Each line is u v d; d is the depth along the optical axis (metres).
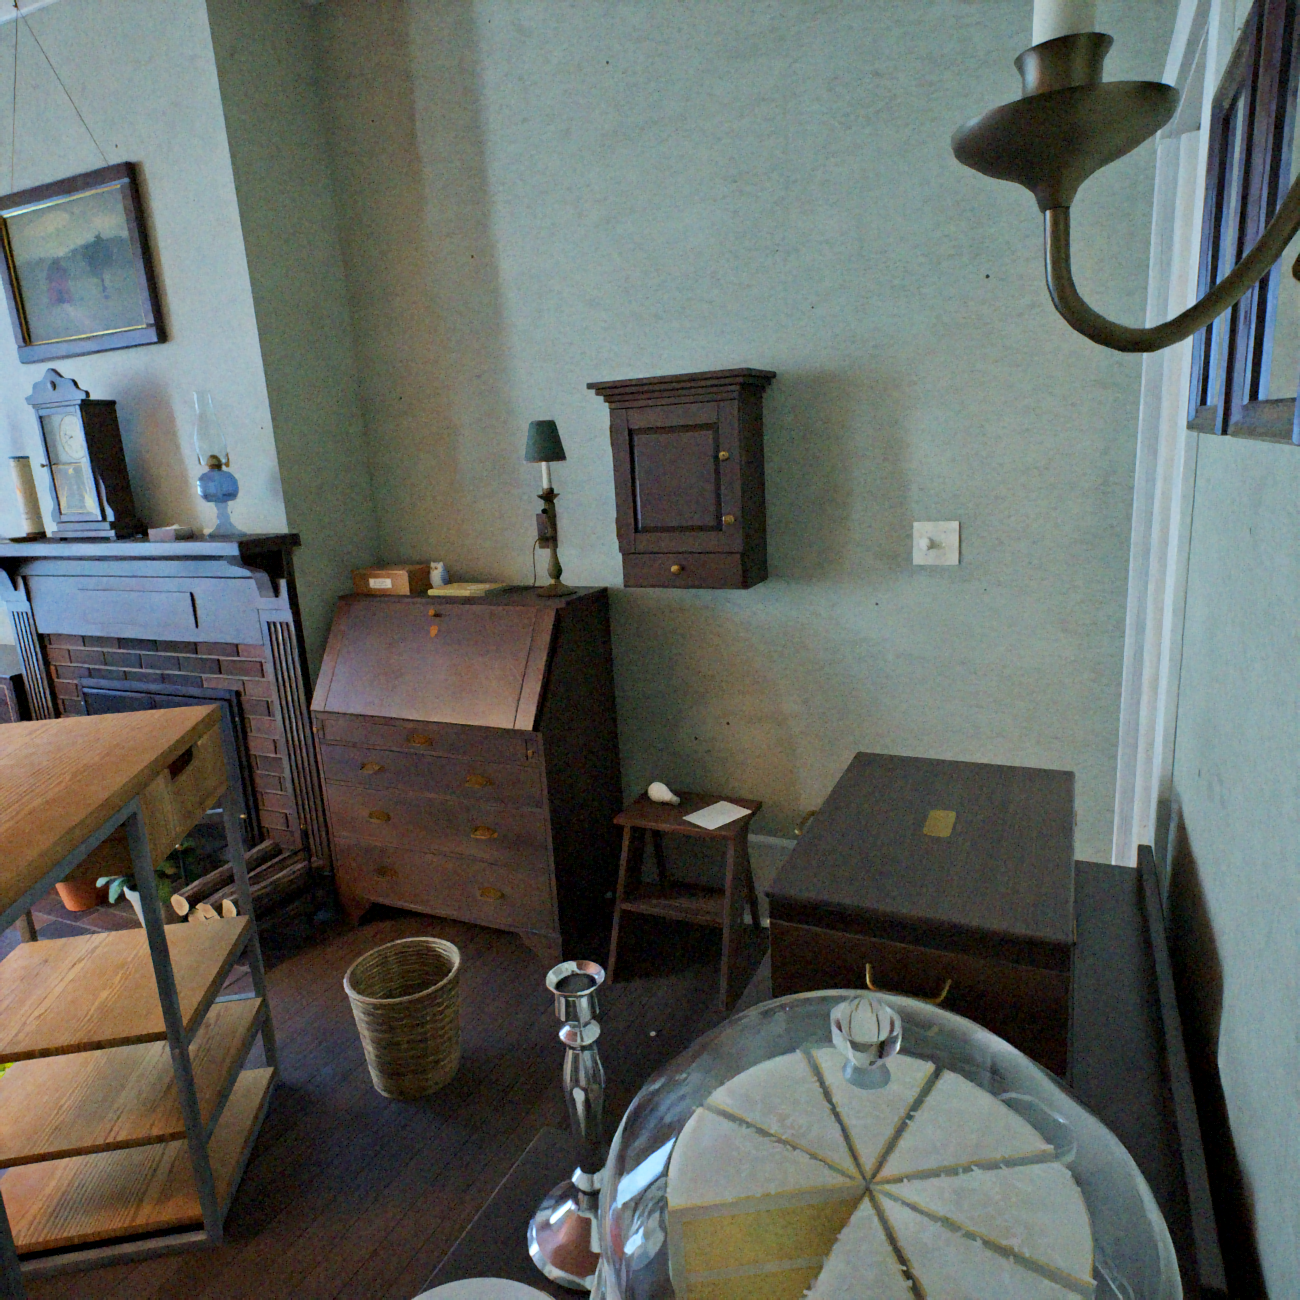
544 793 2.501
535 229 2.647
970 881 0.967
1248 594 0.787
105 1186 1.874
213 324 2.740
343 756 2.809
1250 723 0.753
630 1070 2.205
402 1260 1.728
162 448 2.960
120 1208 1.816
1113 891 1.236
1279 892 0.629
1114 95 0.342
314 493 2.895
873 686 2.525
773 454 2.495
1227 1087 0.787
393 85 2.738
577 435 2.742
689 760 2.836
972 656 2.390
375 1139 2.037
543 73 2.529
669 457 2.419
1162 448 1.959
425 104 2.707
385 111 2.770
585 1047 0.634
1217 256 1.040
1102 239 2.057
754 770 2.746
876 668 2.509
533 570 2.924
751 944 2.718
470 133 2.666
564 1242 0.655
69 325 2.992
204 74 2.538
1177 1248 0.708
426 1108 2.122
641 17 2.381
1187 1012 1.040
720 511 2.397
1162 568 2.008
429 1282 0.649
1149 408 2.012
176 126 2.624
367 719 2.729
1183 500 1.190
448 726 2.597
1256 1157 0.668
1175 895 1.190
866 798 1.201
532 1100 2.125
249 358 2.710
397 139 2.775
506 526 2.929
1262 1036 0.663
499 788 2.567
